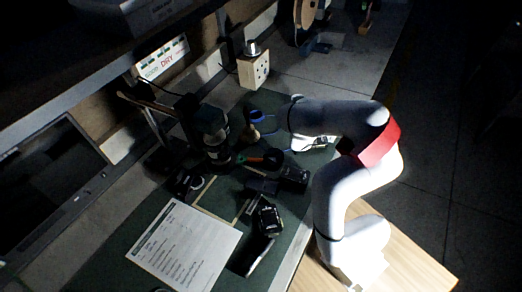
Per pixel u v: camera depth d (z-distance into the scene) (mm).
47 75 539
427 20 3387
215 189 861
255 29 1485
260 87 1211
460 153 1971
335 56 1344
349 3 1764
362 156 427
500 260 1470
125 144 967
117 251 747
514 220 1612
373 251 599
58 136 592
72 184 663
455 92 2429
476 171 1859
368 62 1287
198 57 1202
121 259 731
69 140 617
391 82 2595
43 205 617
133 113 977
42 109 466
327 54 1362
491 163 1894
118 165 957
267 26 1596
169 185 885
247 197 833
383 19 1575
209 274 687
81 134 637
